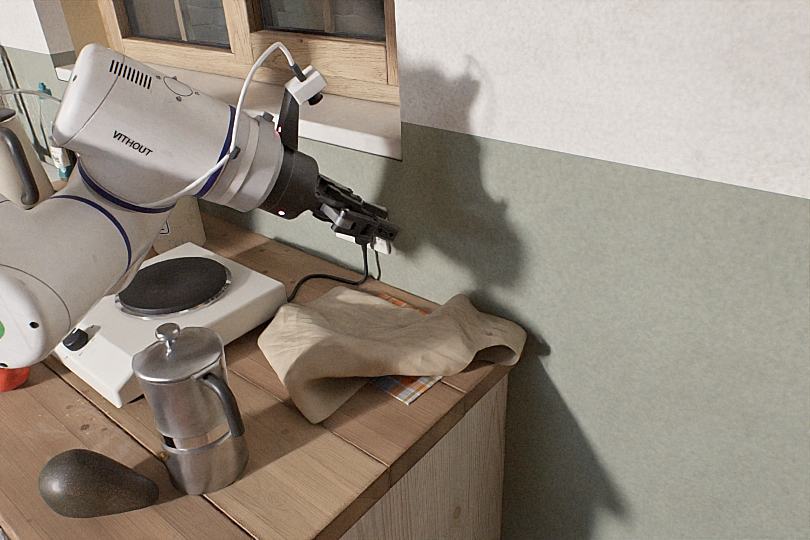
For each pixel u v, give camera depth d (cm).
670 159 65.1
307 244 113.4
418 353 77.8
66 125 53.2
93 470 61.9
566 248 77.9
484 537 105.7
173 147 57.0
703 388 73.6
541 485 99.4
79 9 151.6
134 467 70.3
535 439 95.9
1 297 46.8
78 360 81.4
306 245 113.7
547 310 83.9
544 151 74.2
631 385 80.1
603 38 64.4
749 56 56.7
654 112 64.1
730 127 60.1
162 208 62.1
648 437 81.8
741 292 66.0
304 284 104.1
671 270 70.1
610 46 64.2
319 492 66.0
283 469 69.0
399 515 79.3
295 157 65.6
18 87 170.5
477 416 89.3
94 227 56.0
